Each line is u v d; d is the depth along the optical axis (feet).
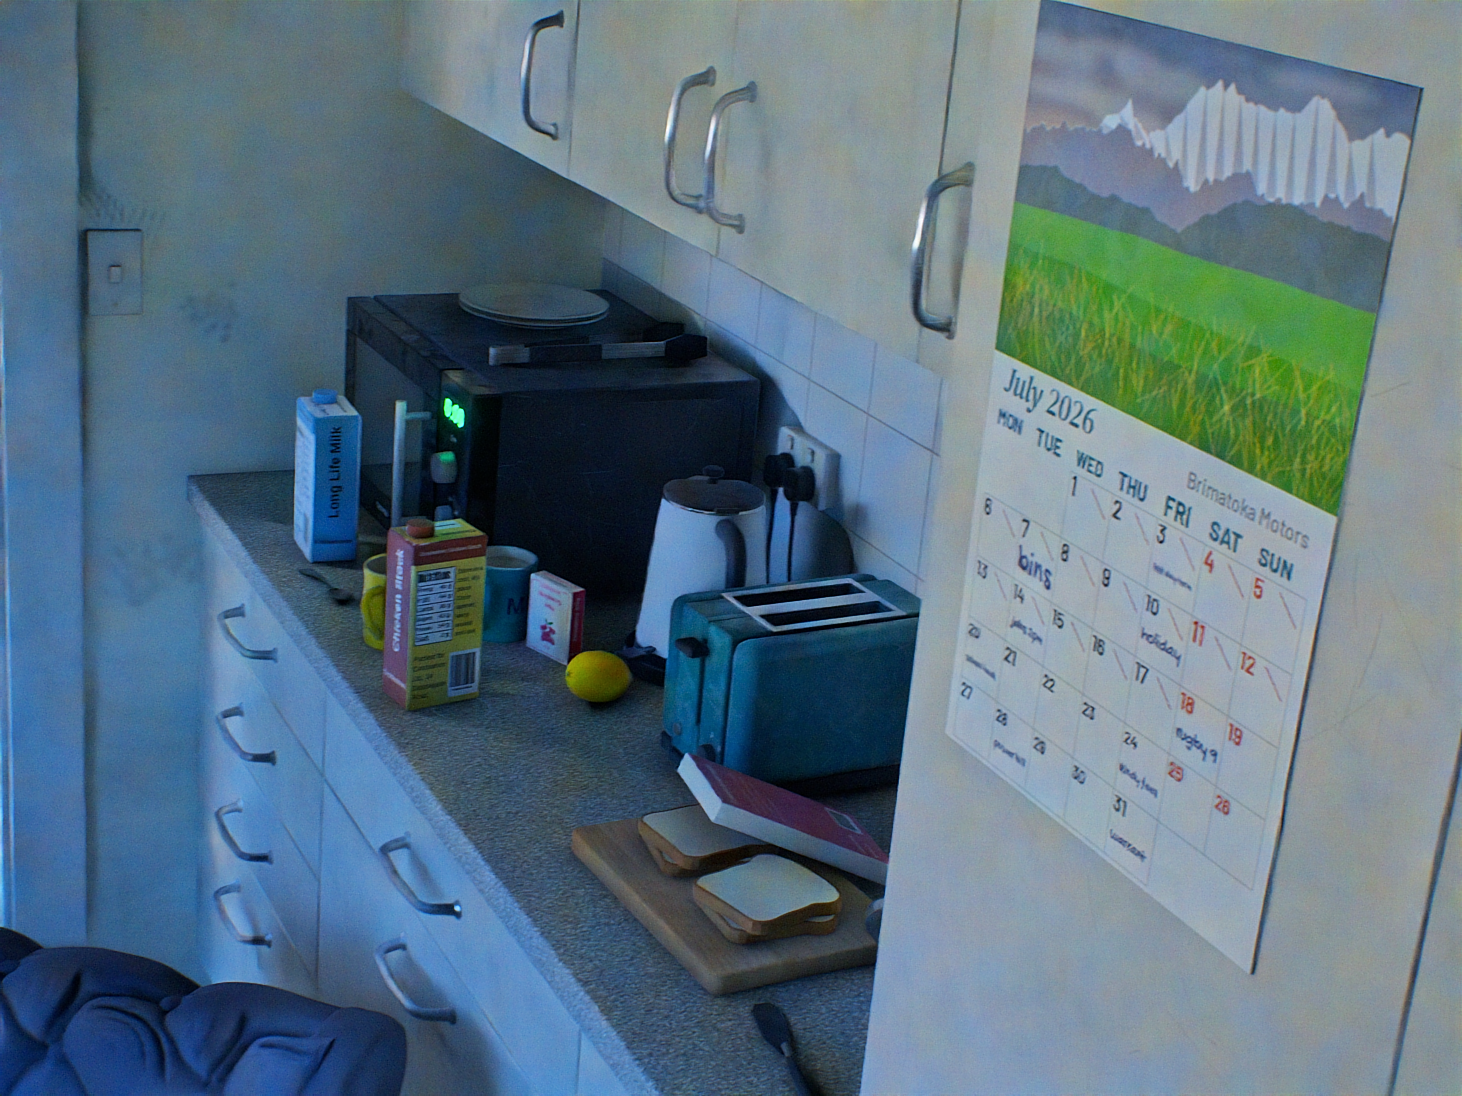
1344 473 3.465
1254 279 3.621
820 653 7.570
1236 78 3.626
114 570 10.499
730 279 9.809
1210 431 3.748
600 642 9.000
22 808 10.642
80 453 10.181
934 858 4.665
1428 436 3.312
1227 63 3.643
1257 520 3.658
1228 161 3.658
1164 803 3.935
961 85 6.105
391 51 10.229
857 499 8.948
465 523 8.251
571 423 9.024
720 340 9.940
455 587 8.146
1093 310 4.013
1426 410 3.312
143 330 10.173
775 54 7.040
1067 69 4.030
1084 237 4.022
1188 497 3.814
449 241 10.660
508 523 9.049
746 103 7.239
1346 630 3.499
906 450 8.581
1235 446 3.693
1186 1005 3.936
